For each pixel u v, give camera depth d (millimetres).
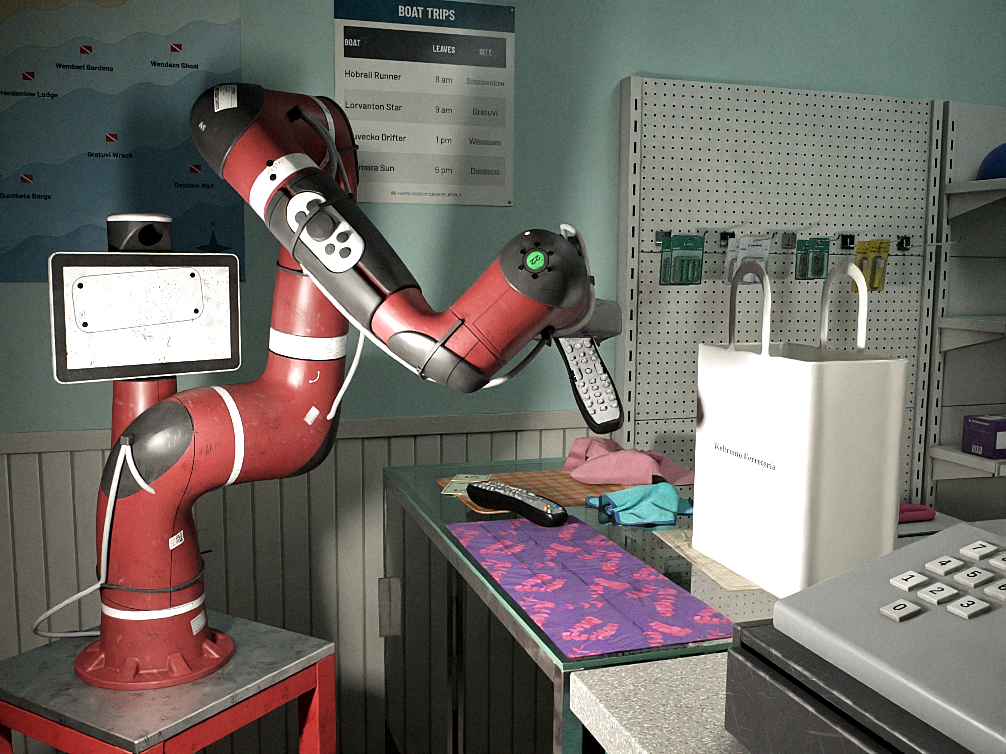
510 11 2248
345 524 2275
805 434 1130
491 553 1364
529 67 2280
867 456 1158
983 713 601
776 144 2440
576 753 1008
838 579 817
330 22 2133
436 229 2258
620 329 1208
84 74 1996
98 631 1392
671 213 2375
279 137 1095
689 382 2444
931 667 662
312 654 1364
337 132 1229
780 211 2465
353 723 2337
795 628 781
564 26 2294
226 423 1229
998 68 2682
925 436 2698
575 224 2360
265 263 2152
